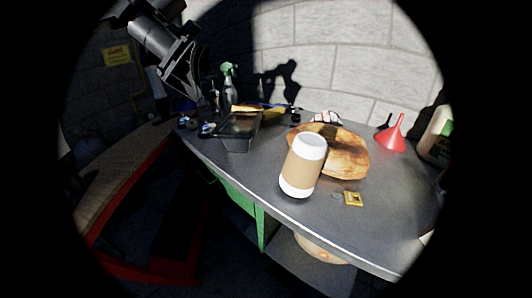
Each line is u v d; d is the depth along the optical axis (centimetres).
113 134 83.1
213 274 58.1
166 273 46.0
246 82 77.4
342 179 21.1
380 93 34.7
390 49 25.6
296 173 15.5
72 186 16.4
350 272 41.8
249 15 52.1
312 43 42.8
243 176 23.7
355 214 14.8
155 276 26.6
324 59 43.2
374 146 29.5
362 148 23.5
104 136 76.5
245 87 80.0
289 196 18.6
